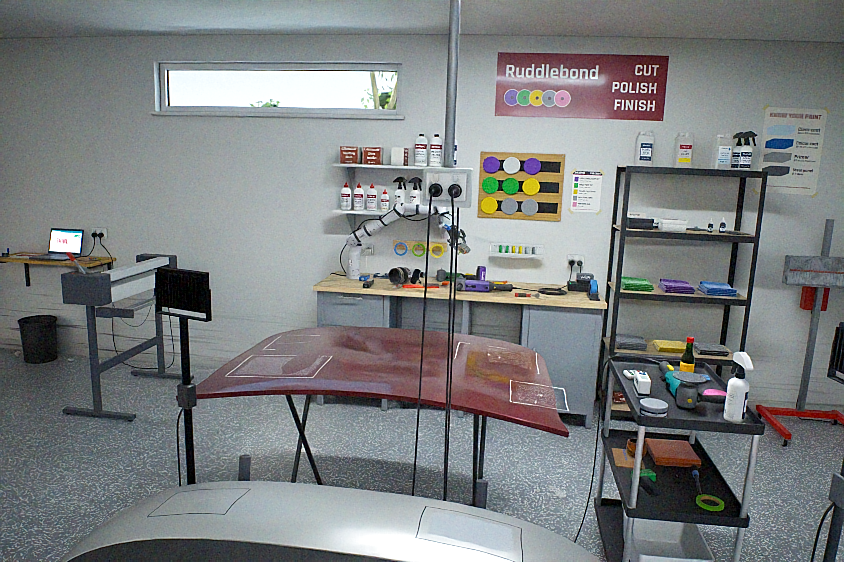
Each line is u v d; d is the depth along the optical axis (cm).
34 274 532.1
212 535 150.1
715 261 448.2
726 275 448.8
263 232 494.3
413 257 480.3
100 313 403.1
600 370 472.7
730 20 368.9
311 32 455.9
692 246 448.6
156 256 471.0
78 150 504.9
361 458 372.6
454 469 363.0
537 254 465.5
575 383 420.2
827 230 413.3
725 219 441.9
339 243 486.9
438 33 445.7
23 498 312.6
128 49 483.1
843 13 337.0
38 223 522.5
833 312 442.3
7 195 522.2
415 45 451.2
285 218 489.6
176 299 195.5
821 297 421.6
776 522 314.6
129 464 353.5
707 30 398.7
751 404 461.8
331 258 490.0
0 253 533.5
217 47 472.5
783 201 433.8
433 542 149.1
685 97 431.0
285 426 413.2
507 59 443.6
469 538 153.0
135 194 504.5
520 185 457.3
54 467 345.6
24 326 505.0
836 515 155.4
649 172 404.5
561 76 440.3
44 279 531.5
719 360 419.9
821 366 450.4
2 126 511.2
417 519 159.2
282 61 469.3
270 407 443.7
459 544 149.7
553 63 439.5
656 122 436.8
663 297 417.8
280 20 417.9
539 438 408.1
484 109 452.5
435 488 341.0
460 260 475.4
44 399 440.4
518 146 453.8
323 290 430.4
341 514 159.1
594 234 457.3
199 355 522.6
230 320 512.5
